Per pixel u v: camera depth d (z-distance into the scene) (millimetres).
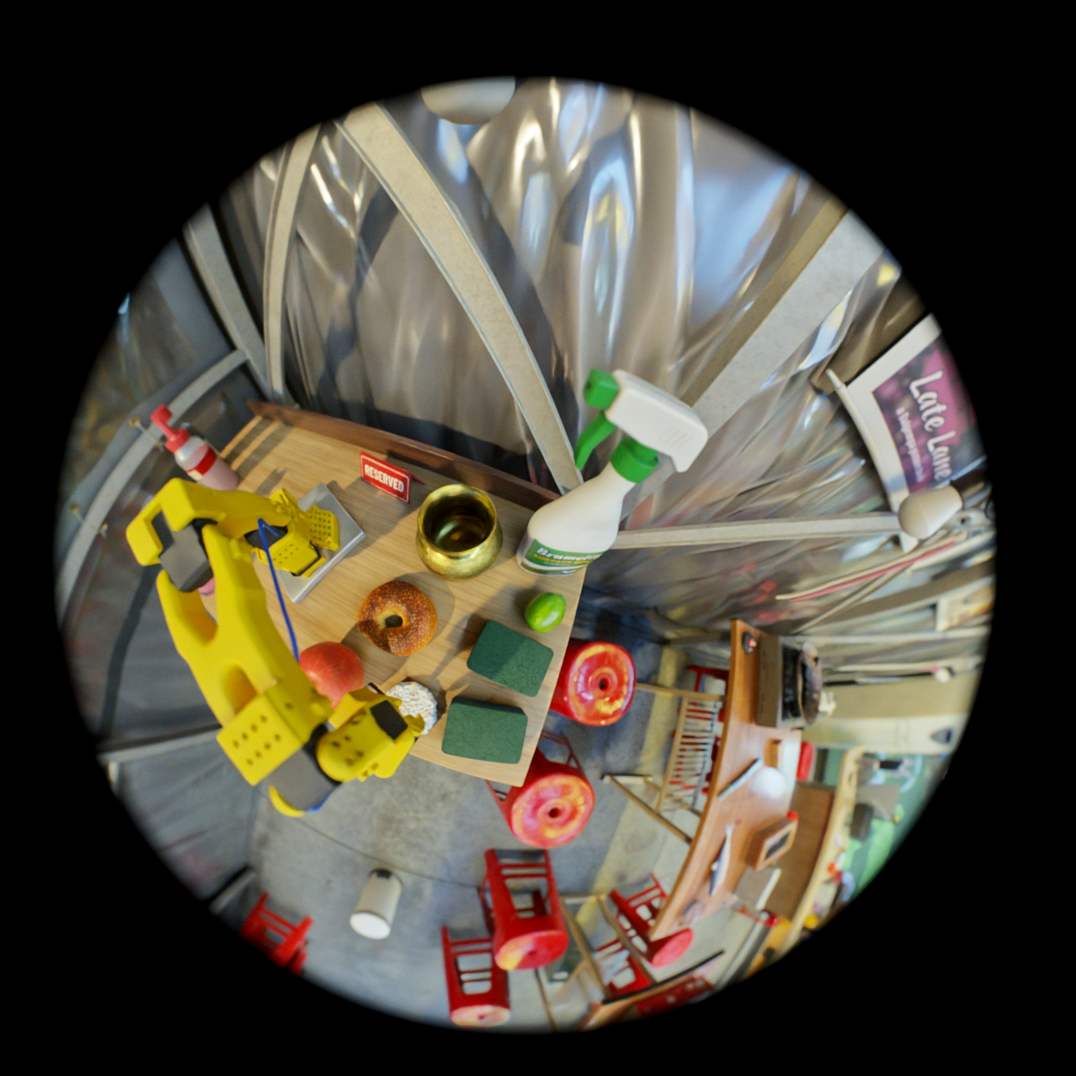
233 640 58
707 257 172
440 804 726
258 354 251
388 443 323
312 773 55
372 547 296
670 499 728
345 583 269
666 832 790
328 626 243
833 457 316
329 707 83
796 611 1556
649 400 97
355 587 271
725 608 1503
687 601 1431
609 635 1220
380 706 114
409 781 741
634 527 935
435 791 749
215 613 189
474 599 304
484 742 214
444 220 93
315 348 1155
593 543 236
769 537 276
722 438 466
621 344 394
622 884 616
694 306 261
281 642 80
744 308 214
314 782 53
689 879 226
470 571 253
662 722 1081
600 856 705
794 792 700
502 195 164
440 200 75
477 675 269
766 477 491
